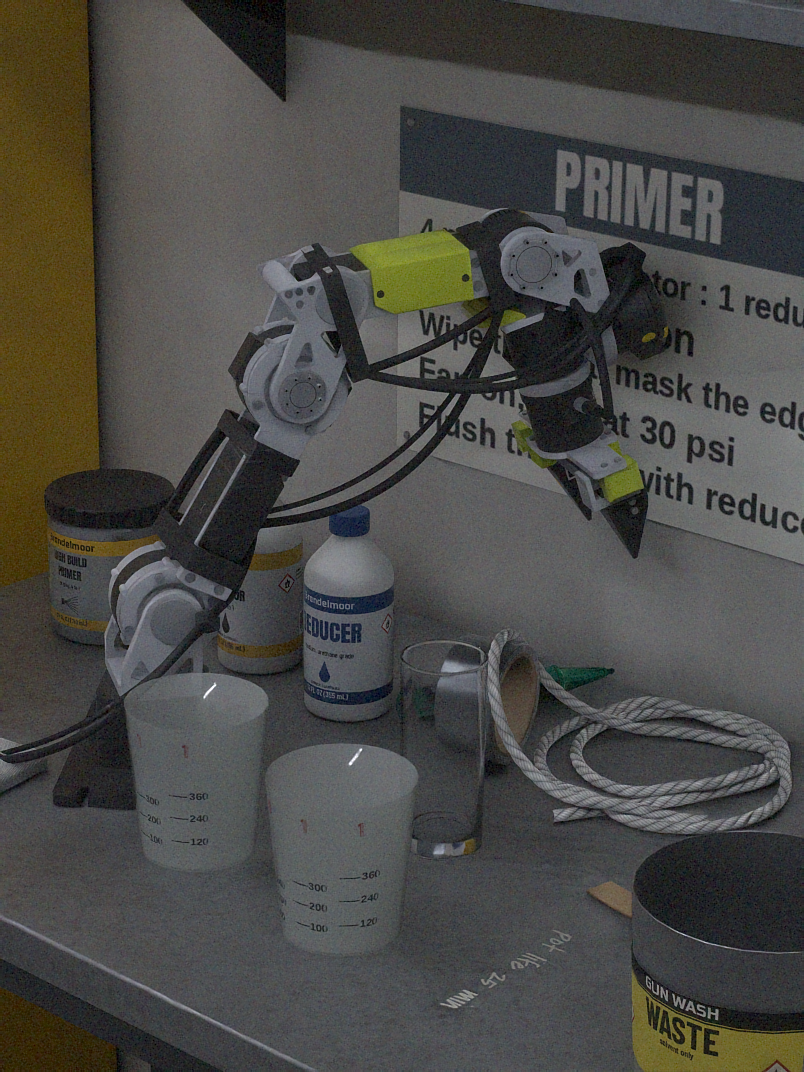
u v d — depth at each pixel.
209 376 2.544
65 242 2.560
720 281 2.124
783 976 1.564
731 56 2.066
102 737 2.099
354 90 2.332
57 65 2.500
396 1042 1.750
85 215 2.571
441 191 2.293
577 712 2.238
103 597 2.338
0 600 2.454
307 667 2.216
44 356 2.575
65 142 2.530
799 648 2.166
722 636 2.215
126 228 2.569
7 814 2.050
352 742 2.178
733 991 1.572
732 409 2.148
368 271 2.022
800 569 2.146
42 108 2.499
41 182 2.520
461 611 2.404
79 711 2.228
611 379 2.222
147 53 2.490
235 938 1.876
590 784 2.111
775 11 1.770
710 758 2.157
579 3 1.874
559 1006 1.795
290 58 2.372
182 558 2.059
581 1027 1.770
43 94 2.496
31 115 2.491
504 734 2.072
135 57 2.502
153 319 2.576
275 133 2.407
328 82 2.350
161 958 1.848
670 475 2.206
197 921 1.898
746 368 2.129
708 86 2.088
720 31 1.803
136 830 2.028
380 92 2.313
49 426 2.601
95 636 2.352
